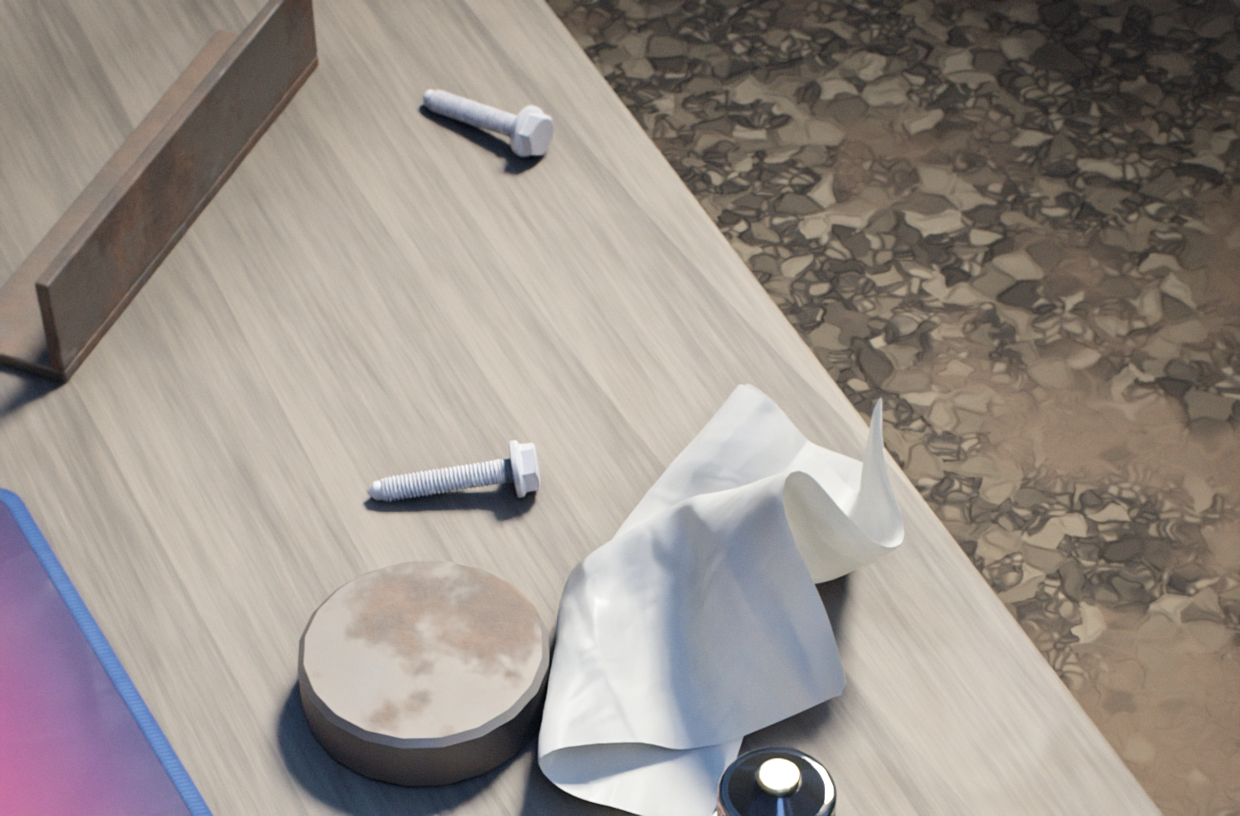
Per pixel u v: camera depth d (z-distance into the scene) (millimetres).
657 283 924
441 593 809
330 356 903
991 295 1986
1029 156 2084
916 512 856
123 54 1006
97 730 801
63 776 790
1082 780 789
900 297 1985
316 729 794
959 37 2177
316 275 929
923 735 800
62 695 809
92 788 787
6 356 898
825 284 1995
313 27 986
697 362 900
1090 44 2169
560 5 2208
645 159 965
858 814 782
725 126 2110
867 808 783
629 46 2173
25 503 862
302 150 970
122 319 916
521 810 784
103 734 800
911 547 847
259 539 852
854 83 2141
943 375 1934
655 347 905
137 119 982
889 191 2060
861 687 812
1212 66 2150
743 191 2061
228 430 882
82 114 984
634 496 862
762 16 2196
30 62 1003
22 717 804
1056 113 2116
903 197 2055
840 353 1949
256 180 960
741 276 926
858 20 2192
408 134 975
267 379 897
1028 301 1981
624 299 920
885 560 844
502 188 956
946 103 2125
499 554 847
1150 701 1744
